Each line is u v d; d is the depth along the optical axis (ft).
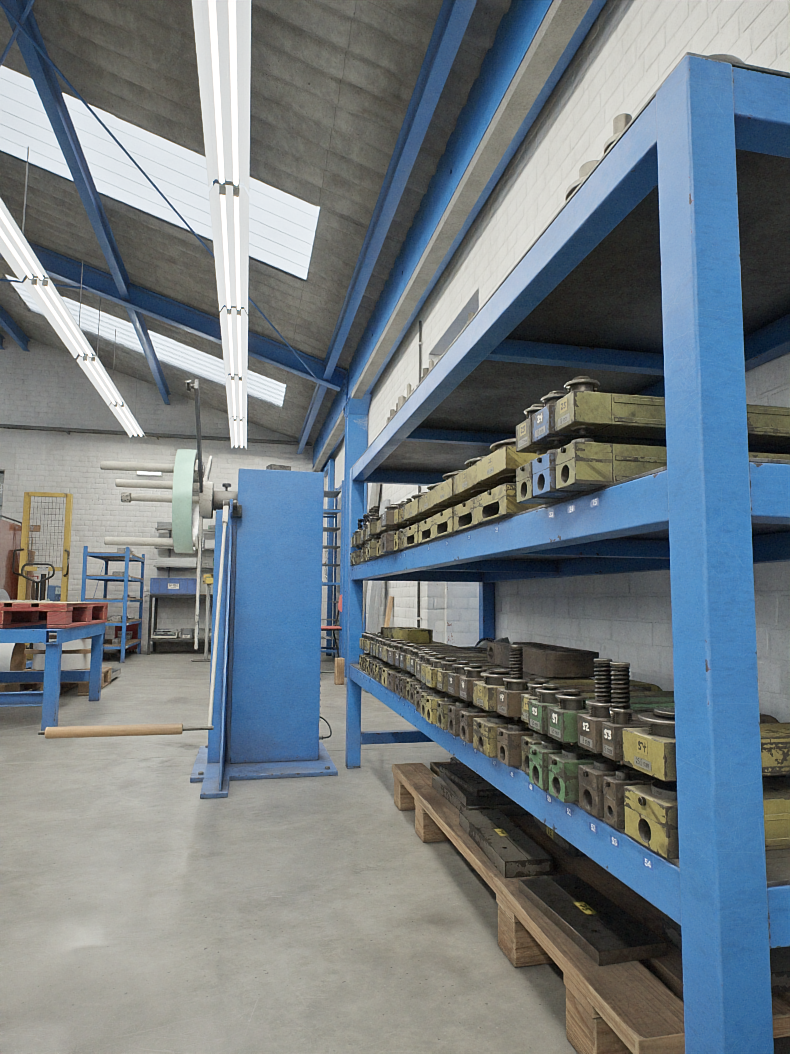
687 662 2.344
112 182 16.592
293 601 10.064
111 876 5.880
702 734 2.257
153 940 4.784
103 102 13.224
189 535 9.630
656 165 2.784
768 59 5.168
